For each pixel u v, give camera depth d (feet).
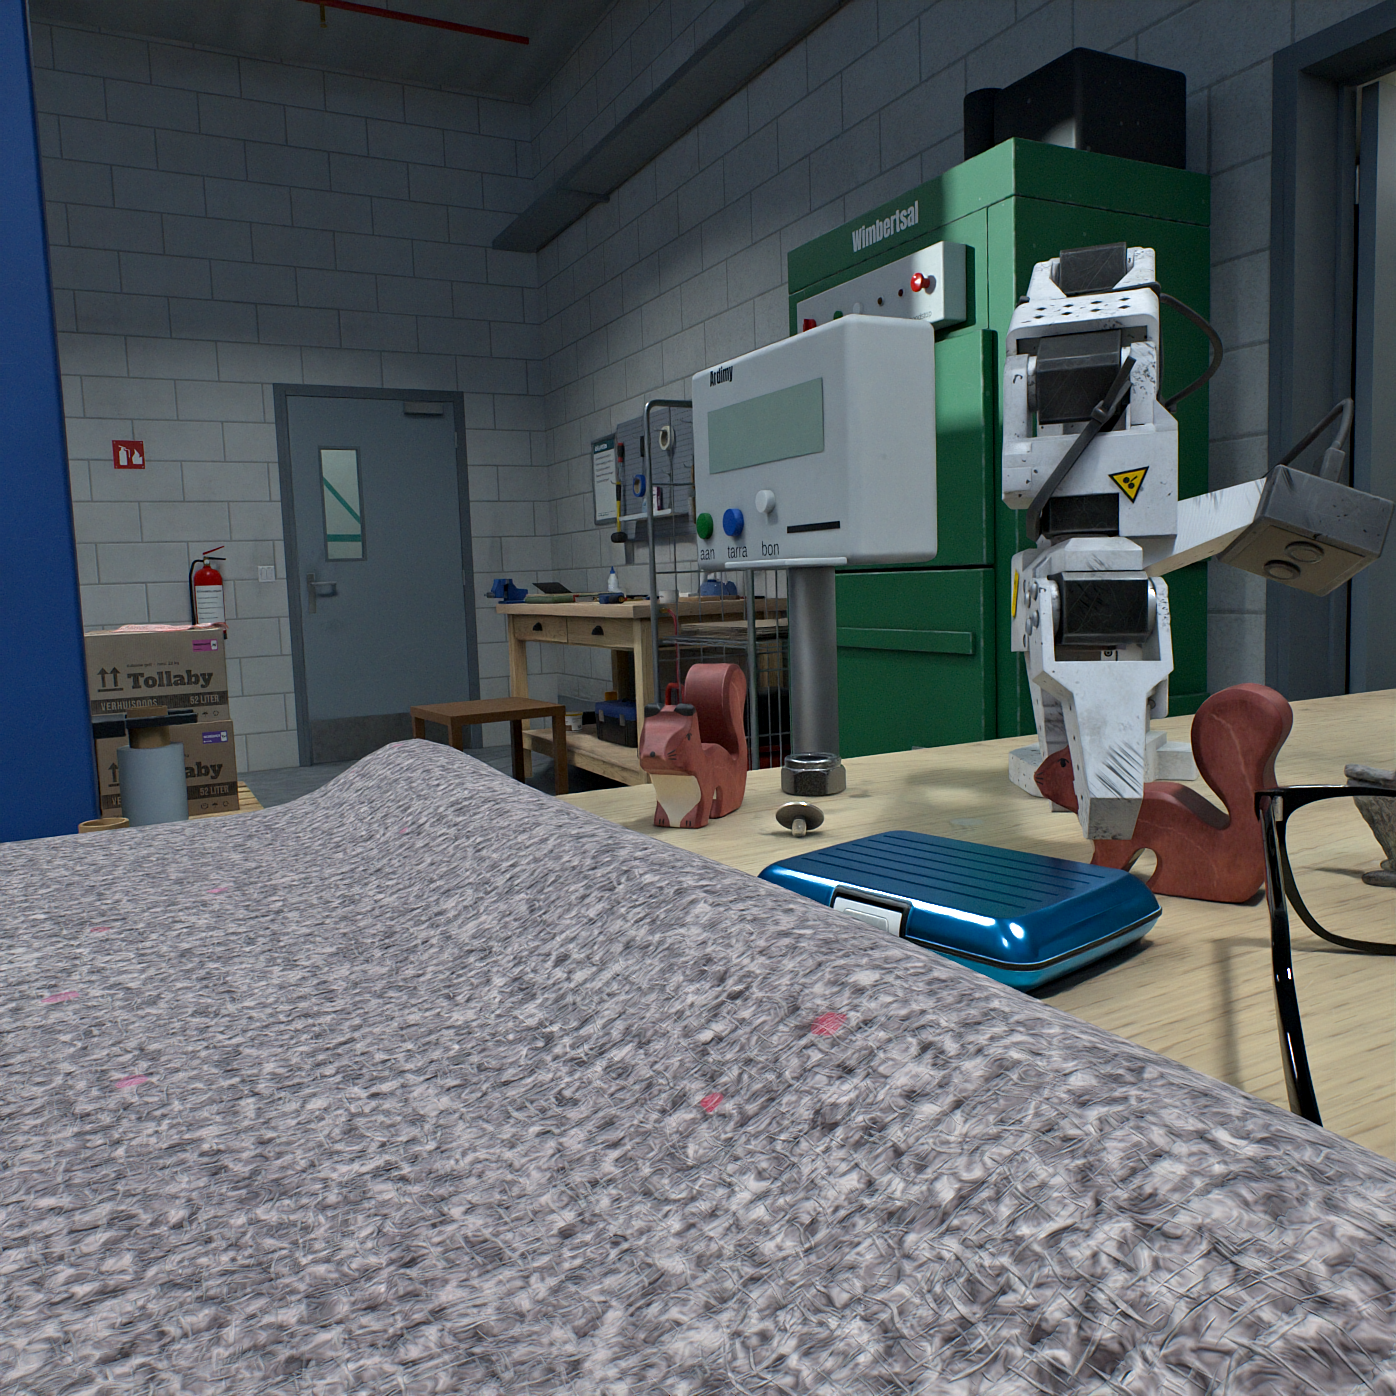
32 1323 0.484
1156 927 1.152
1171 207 8.580
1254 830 1.197
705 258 16.574
